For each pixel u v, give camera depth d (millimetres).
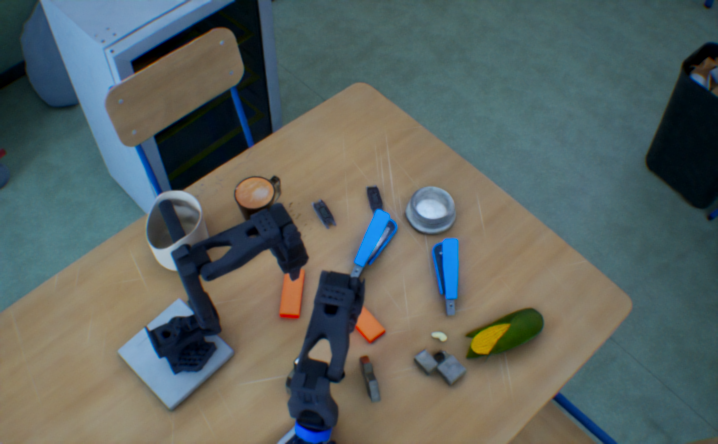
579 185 2326
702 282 2094
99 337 1125
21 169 2311
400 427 1050
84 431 1021
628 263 2135
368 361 1076
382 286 1206
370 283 1209
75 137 2408
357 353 1127
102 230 2161
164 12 1520
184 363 1073
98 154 2359
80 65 1693
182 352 1083
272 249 1031
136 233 1258
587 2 2998
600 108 2565
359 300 932
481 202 1323
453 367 1098
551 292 1205
